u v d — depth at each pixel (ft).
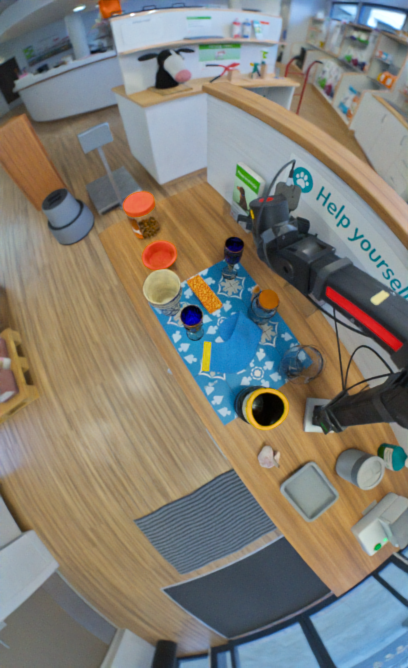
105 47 6.595
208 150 2.068
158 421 4.554
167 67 2.787
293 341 1.991
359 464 1.368
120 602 3.030
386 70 4.298
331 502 1.529
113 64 5.754
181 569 3.507
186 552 3.674
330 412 1.352
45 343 4.984
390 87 4.445
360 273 0.805
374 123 5.623
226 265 2.191
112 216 5.993
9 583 1.587
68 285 5.400
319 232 1.534
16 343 4.874
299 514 1.568
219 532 3.840
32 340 5.002
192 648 2.340
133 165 6.665
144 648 2.065
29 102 6.823
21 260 5.681
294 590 3.190
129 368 4.848
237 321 1.961
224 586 3.345
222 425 1.810
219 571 3.505
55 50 7.146
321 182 1.222
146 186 6.317
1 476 3.948
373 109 5.298
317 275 0.893
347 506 1.557
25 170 4.535
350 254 1.379
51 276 5.488
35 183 5.143
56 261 5.616
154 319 2.052
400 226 0.881
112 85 6.949
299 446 1.750
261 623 2.780
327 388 1.881
